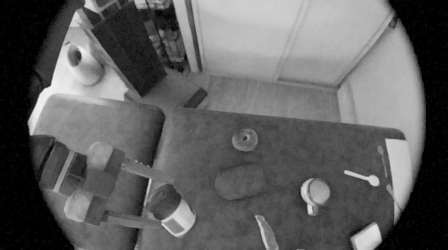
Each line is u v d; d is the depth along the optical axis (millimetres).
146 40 1091
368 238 536
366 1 921
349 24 1100
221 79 1759
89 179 200
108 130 722
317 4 1032
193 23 1365
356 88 1435
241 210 614
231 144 718
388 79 1062
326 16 1091
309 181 585
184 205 315
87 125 723
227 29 1292
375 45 1211
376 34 1096
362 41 1192
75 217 189
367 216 590
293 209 612
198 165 682
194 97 1371
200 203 624
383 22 1005
